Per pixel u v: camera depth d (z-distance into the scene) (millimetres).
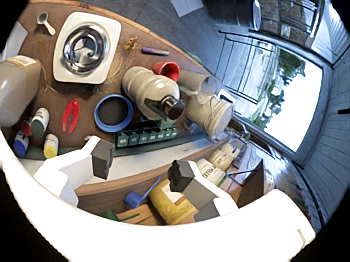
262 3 1246
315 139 1286
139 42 365
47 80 168
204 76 769
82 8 138
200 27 1536
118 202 181
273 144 2292
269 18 1596
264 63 8296
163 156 644
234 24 1401
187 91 721
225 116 682
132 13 819
